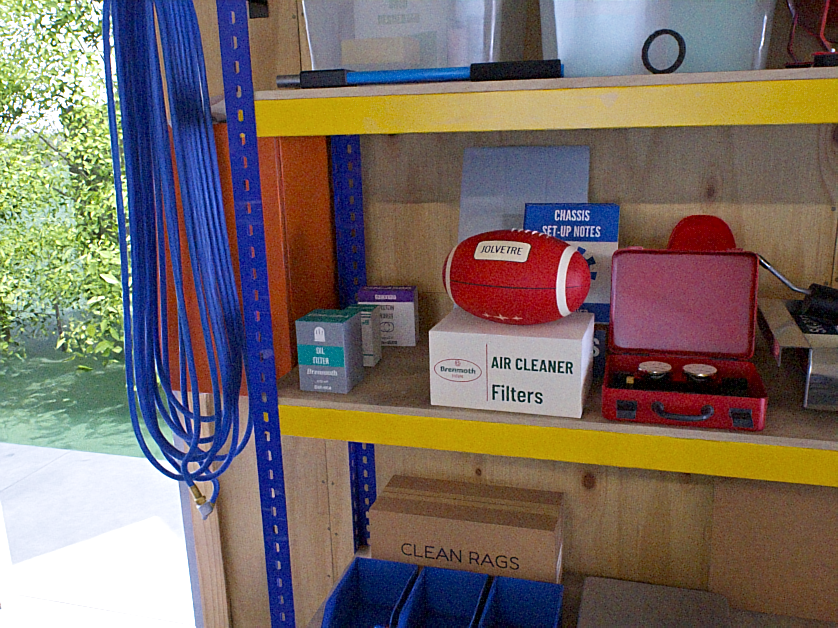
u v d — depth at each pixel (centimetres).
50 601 273.2
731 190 166.2
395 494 190.4
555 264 130.1
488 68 121.9
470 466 200.0
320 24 182.2
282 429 148.5
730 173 165.4
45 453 397.8
